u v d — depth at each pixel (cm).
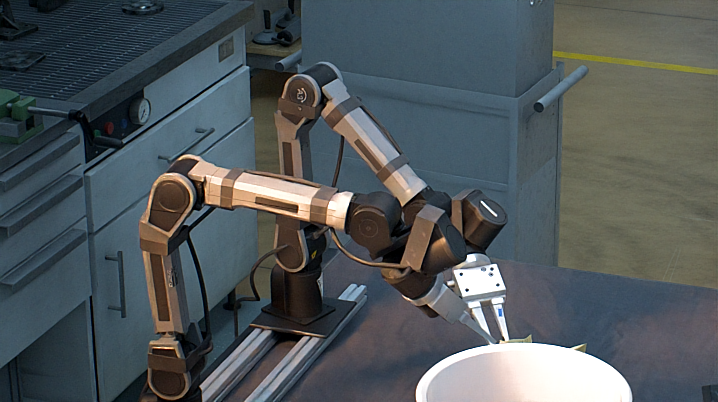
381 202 242.8
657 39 754.1
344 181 475.7
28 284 384.3
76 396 423.5
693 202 587.0
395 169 284.8
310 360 292.6
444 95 456.5
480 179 461.0
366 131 285.6
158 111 437.8
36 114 378.3
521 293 321.6
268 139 628.6
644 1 807.5
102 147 412.0
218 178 244.1
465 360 242.0
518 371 245.6
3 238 372.4
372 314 311.7
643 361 298.5
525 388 246.4
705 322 313.0
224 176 244.8
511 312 314.2
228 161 475.8
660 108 672.6
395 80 460.1
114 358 426.5
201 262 467.0
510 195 458.9
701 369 296.5
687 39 755.5
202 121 457.6
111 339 423.9
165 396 254.6
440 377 238.4
